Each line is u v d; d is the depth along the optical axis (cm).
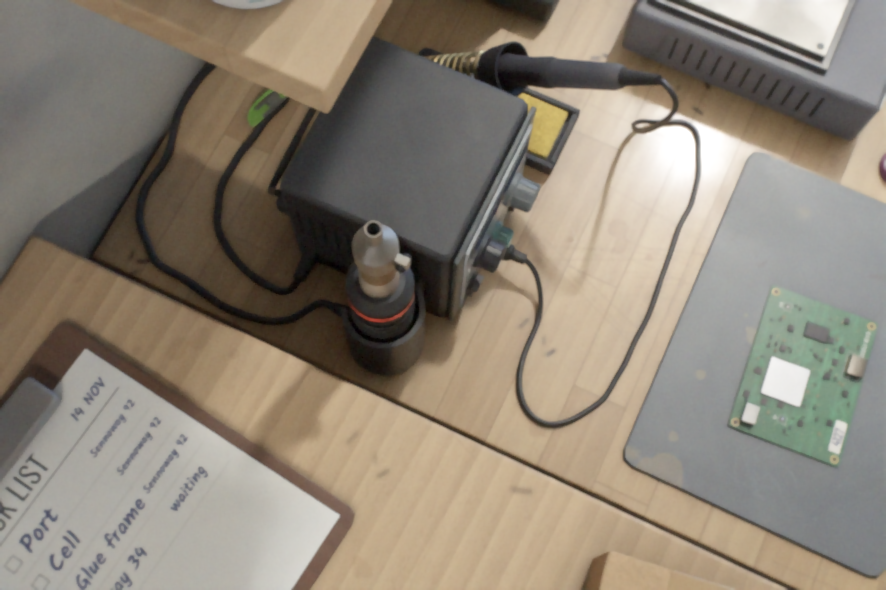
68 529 65.8
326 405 68.8
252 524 66.0
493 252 73.5
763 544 76.1
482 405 79.0
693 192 84.0
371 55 72.5
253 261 82.4
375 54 72.5
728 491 76.9
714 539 76.1
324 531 65.9
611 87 72.3
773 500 76.7
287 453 67.8
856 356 79.3
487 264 73.9
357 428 68.3
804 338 80.3
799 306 81.1
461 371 79.8
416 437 68.2
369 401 68.9
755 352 79.9
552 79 74.9
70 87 70.0
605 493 77.1
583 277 82.2
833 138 86.0
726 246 82.7
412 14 89.2
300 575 65.1
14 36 61.9
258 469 67.1
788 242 82.8
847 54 81.3
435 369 79.8
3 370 69.4
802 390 78.8
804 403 78.8
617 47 88.4
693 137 85.9
